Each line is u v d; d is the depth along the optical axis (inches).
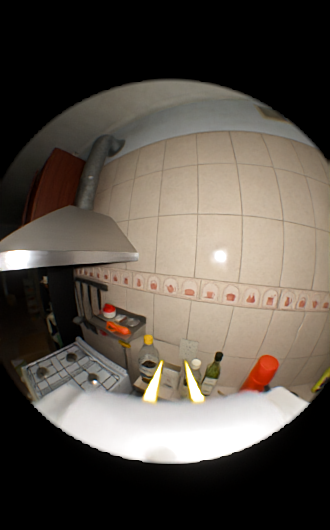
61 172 18.96
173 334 18.76
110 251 14.40
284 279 11.93
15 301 69.29
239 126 10.20
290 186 9.70
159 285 18.83
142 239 19.26
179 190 16.17
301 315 10.81
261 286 13.28
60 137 15.33
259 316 13.57
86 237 12.25
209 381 13.80
